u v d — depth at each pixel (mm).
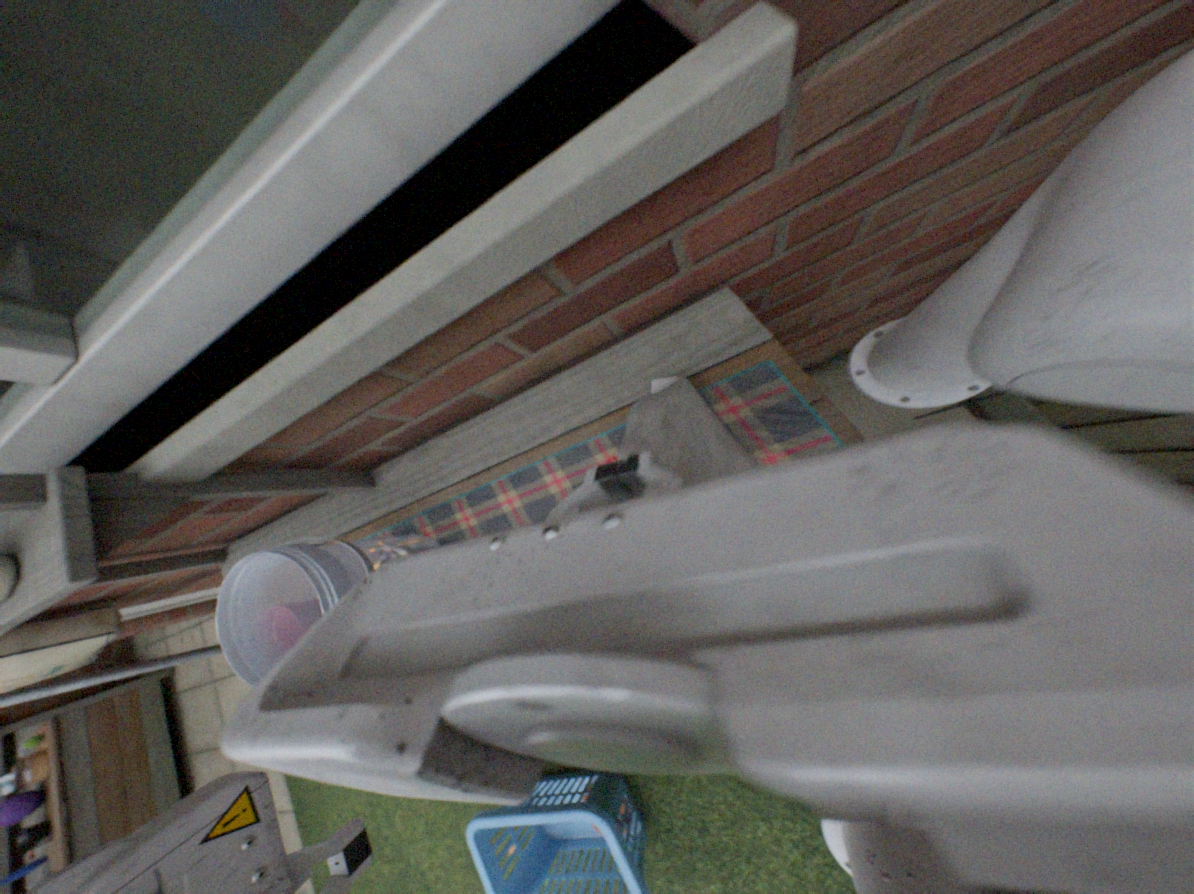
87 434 428
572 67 236
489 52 227
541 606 86
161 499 402
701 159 245
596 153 224
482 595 97
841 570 64
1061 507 55
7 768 1957
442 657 85
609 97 224
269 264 308
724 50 200
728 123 226
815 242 451
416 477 609
